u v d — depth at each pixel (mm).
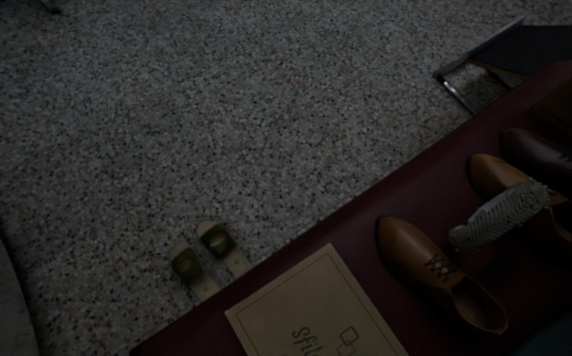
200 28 1445
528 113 751
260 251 1067
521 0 1543
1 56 1358
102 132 1231
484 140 730
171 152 1202
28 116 1255
